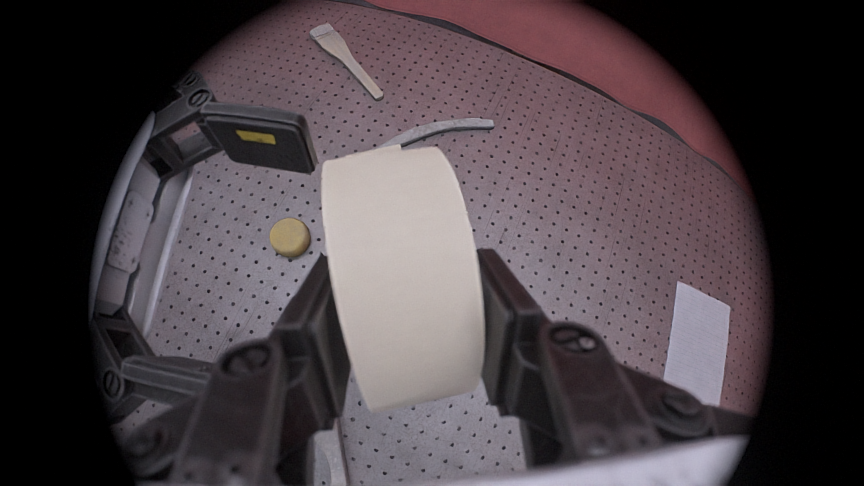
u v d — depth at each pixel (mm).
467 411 448
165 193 117
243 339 442
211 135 107
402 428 436
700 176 576
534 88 576
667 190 557
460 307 72
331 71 547
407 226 70
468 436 441
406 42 576
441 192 73
